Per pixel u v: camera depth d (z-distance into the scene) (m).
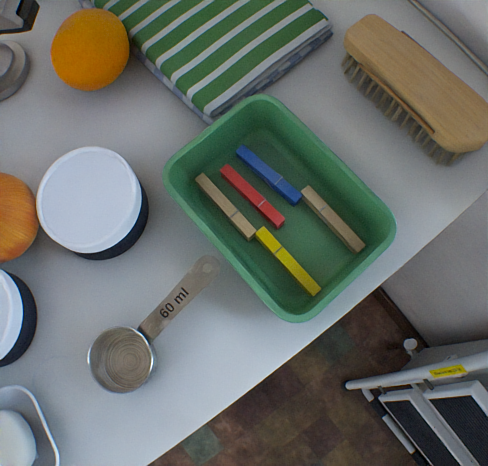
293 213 0.419
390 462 1.161
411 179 0.430
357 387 1.103
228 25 0.450
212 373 0.385
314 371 1.239
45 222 0.379
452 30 0.474
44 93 0.469
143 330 0.366
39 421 0.368
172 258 0.414
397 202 0.424
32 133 0.455
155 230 0.422
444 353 0.926
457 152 0.404
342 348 1.255
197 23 0.449
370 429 1.189
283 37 0.445
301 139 0.407
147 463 0.364
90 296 0.406
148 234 0.421
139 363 0.387
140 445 0.369
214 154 0.425
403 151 0.439
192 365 0.387
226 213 0.408
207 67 0.437
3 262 0.383
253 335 0.394
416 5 0.486
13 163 0.446
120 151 0.446
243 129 0.429
